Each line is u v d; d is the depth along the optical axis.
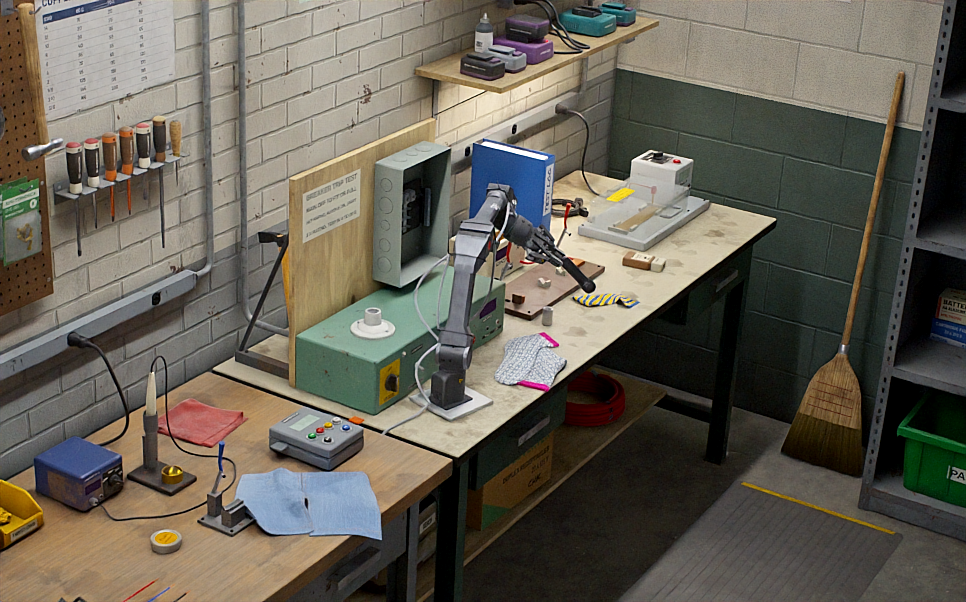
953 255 4.920
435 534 4.582
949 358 5.232
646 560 5.049
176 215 3.921
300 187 3.867
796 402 5.876
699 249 5.049
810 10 5.349
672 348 6.091
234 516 3.449
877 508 5.359
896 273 5.494
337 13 4.272
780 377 5.878
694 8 5.576
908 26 5.187
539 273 4.774
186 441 3.803
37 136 3.322
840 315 5.662
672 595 4.856
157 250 3.895
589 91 5.682
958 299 5.277
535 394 4.099
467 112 4.992
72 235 3.628
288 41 4.122
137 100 3.695
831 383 5.544
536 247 4.286
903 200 5.393
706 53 5.608
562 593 4.864
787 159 5.574
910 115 5.282
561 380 4.188
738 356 5.489
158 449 3.763
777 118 5.544
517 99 5.245
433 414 3.978
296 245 3.916
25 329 3.577
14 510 3.462
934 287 5.427
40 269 3.526
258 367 4.157
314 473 3.688
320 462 3.698
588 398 5.609
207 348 4.168
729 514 5.295
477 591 4.855
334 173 3.975
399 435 3.877
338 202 4.023
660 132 5.811
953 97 4.788
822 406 5.579
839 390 5.534
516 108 5.256
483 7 4.908
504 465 4.099
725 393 5.567
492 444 4.007
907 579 5.012
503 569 4.969
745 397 5.987
